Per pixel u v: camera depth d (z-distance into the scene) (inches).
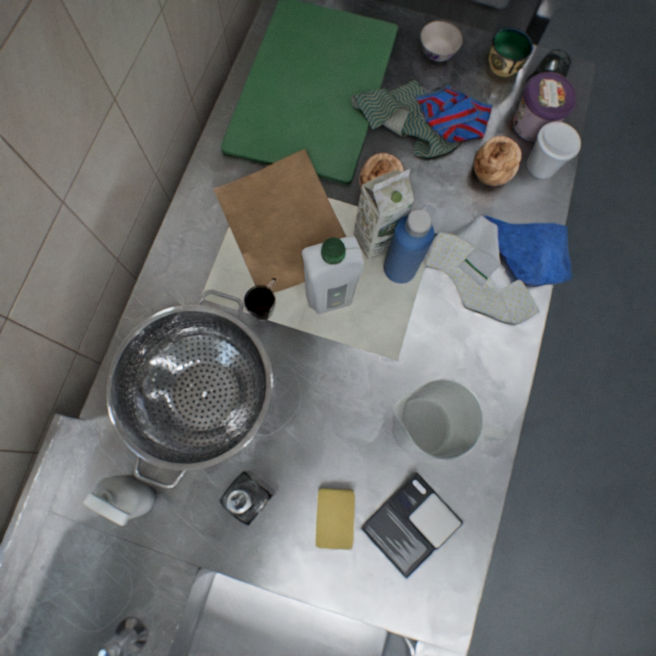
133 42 37.05
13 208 30.50
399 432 40.72
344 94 47.73
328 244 34.04
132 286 49.48
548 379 75.84
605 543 70.13
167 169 49.05
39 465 35.85
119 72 36.60
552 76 44.17
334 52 48.91
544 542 70.10
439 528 38.33
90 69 33.36
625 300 79.11
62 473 39.21
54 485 38.49
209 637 46.23
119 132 39.12
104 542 38.30
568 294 79.21
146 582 37.65
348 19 49.94
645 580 68.91
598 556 69.69
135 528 38.60
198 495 39.29
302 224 44.93
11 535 34.63
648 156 85.66
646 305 78.97
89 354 45.20
